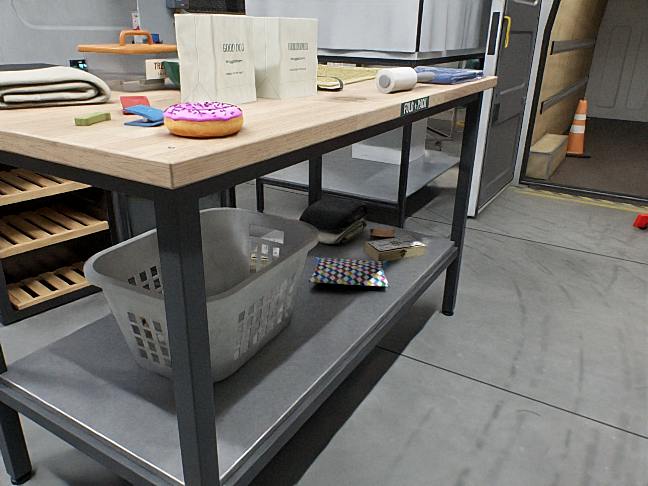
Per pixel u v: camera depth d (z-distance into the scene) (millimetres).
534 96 3476
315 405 1091
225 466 888
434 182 3662
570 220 2980
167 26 2949
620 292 2165
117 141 644
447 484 1234
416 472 1266
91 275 1025
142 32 1154
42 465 1263
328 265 1554
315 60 1100
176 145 630
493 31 2586
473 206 2927
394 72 1160
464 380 1601
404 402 1502
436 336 1828
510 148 3349
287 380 1107
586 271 2349
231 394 1062
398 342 1788
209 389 750
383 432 1389
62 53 2858
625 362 1705
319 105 974
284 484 1225
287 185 2818
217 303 948
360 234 1897
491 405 1497
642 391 1569
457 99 1476
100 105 920
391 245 1713
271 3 2468
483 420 1439
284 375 1123
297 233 1327
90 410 1010
